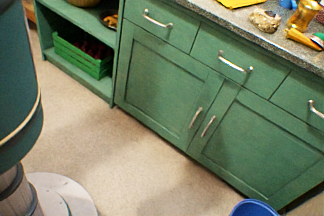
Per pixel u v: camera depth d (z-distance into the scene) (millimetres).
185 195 1292
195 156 1345
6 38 300
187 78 1095
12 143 392
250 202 1038
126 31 1140
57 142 1335
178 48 1027
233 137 1128
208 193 1329
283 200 1151
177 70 1103
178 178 1350
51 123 1408
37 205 776
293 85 840
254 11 848
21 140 414
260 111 967
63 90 1597
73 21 1330
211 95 1060
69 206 1085
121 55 1246
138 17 1058
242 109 1019
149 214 1184
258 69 880
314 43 805
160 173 1346
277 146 1019
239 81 948
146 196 1241
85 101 1575
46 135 1349
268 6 1003
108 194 1206
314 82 796
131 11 1061
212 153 1266
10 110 357
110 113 1554
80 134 1401
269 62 844
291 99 870
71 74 1667
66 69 1634
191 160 1450
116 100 1483
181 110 1226
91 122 1474
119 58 1267
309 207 1076
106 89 1562
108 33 1312
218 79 997
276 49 783
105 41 1272
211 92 1052
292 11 1028
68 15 1343
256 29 822
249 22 849
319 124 861
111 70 1662
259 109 965
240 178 1248
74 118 1467
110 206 1169
